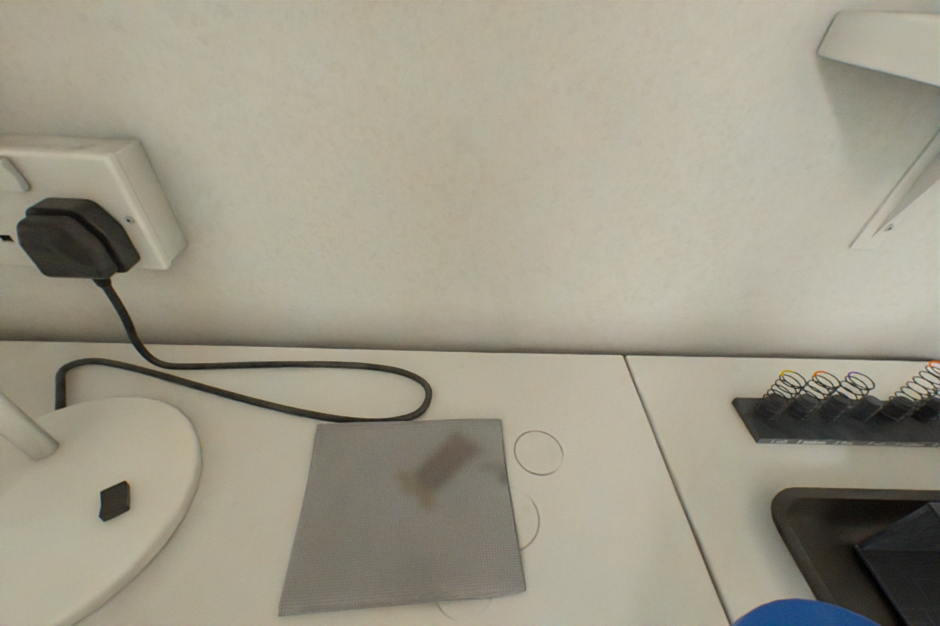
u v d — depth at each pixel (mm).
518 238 328
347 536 254
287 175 294
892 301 372
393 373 363
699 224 320
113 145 267
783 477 301
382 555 247
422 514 266
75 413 299
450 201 307
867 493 273
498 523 264
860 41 219
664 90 259
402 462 293
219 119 269
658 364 383
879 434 323
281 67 250
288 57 246
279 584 238
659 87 258
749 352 415
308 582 235
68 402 327
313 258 339
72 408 303
